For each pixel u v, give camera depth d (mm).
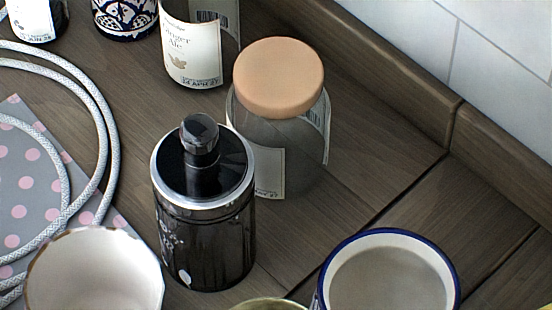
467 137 972
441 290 898
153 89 1041
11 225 969
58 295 905
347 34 1009
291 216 979
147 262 868
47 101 1035
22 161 1000
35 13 1029
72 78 1047
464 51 927
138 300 919
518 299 941
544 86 882
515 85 906
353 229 973
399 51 990
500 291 944
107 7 1027
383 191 990
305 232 971
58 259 878
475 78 937
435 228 973
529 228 972
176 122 1024
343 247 863
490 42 897
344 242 863
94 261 898
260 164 944
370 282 926
